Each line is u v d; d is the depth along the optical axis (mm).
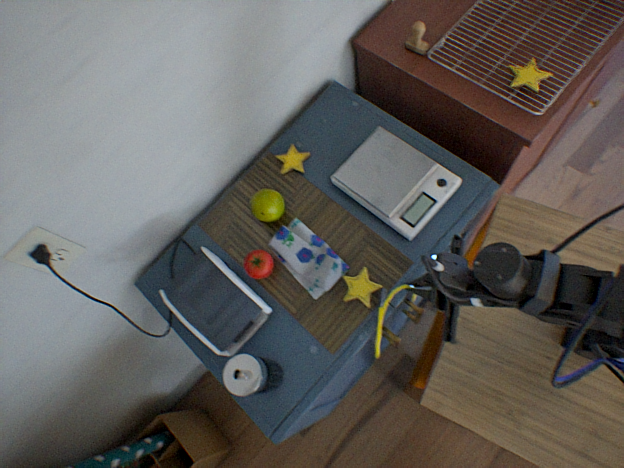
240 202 892
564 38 813
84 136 597
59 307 779
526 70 772
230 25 667
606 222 1496
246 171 918
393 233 804
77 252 719
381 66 924
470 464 1320
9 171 548
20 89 496
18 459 1002
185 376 1477
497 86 782
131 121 641
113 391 1146
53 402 961
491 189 799
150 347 1146
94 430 1209
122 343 1025
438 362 711
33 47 479
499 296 531
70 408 1034
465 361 703
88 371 990
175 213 861
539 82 768
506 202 785
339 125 914
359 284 771
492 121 784
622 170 1550
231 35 681
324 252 803
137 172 714
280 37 768
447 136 951
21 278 672
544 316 514
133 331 1028
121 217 753
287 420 724
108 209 718
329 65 941
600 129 1621
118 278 855
